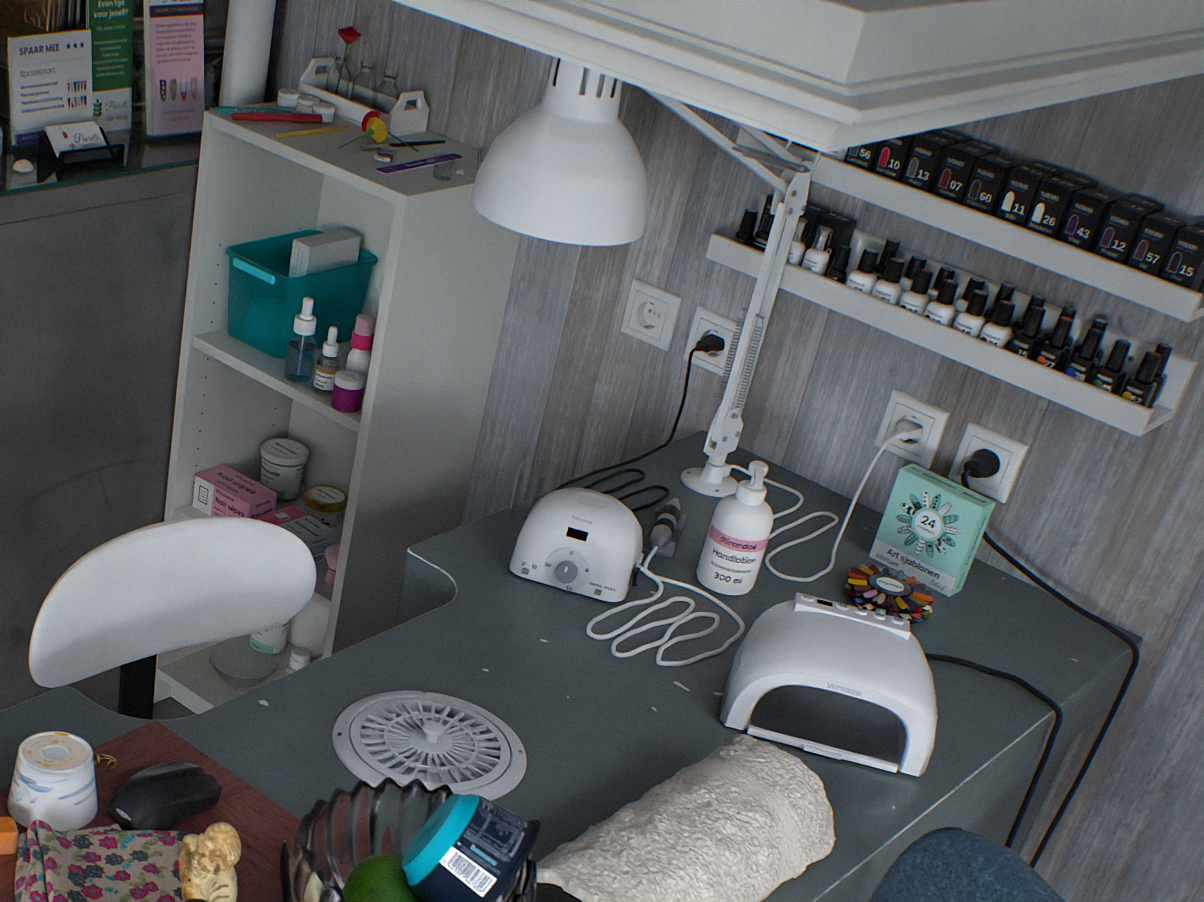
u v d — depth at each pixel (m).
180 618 1.975
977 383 2.193
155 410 2.804
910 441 2.285
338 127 2.558
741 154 1.978
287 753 1.693
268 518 2.834
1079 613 2.152
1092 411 1.998
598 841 1.514
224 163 2.606
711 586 2.084
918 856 1.627
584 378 2.602
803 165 2.071
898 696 1.776
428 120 2.628
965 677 2.010
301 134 2.513
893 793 1.789
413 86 2.624
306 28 2.723
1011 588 2.218
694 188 2.367
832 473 2.378
